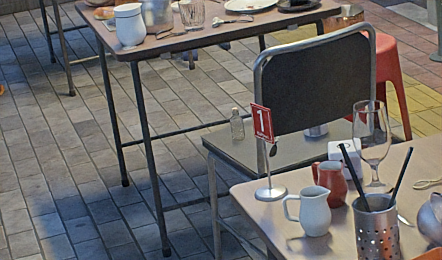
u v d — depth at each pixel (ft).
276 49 8.849
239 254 11.267
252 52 18.026
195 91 16.488
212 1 11.776
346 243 6.076
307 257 5.983
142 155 14.273
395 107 14.711
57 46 20.009
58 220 12.691
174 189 13.079
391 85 15.542
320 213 6.126
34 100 17.135
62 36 16.671
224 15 11.147
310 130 10.028
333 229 6.260
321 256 5.972
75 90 17.334
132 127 15.355
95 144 14.908
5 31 21.621
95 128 15.505
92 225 12.431
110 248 11.813
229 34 10.584
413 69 16.089
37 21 22.059
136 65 10.611
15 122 16.242
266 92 9.034
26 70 18.790
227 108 15.564
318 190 6.223
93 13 11.990
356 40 9.229
